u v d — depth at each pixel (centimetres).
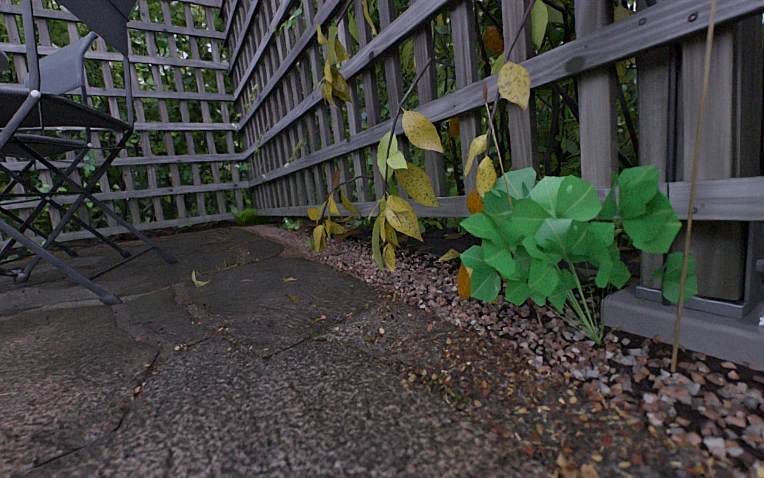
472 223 38.3
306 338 51.1
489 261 35.2
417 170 61.8
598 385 34.7
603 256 33.2
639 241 30.8
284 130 158.1
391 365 41.5
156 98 210.6
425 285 71.4
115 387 42.6
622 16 53.5
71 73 134.8
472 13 62.1
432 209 74.3
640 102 43.3
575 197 37.8
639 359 37.9
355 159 105.2
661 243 29.4
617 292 49.3
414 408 33.2
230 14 205.2
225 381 41.2
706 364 36.9
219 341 52.6
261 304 68.1
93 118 95.8
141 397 39.7
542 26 52.8
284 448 29.7
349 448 29.0
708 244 39.9
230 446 30.5
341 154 108.6
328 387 37.9
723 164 36.2
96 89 193.9
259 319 60.2
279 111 161.6
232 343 52.1
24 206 180.0
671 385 33.3
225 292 79.1
